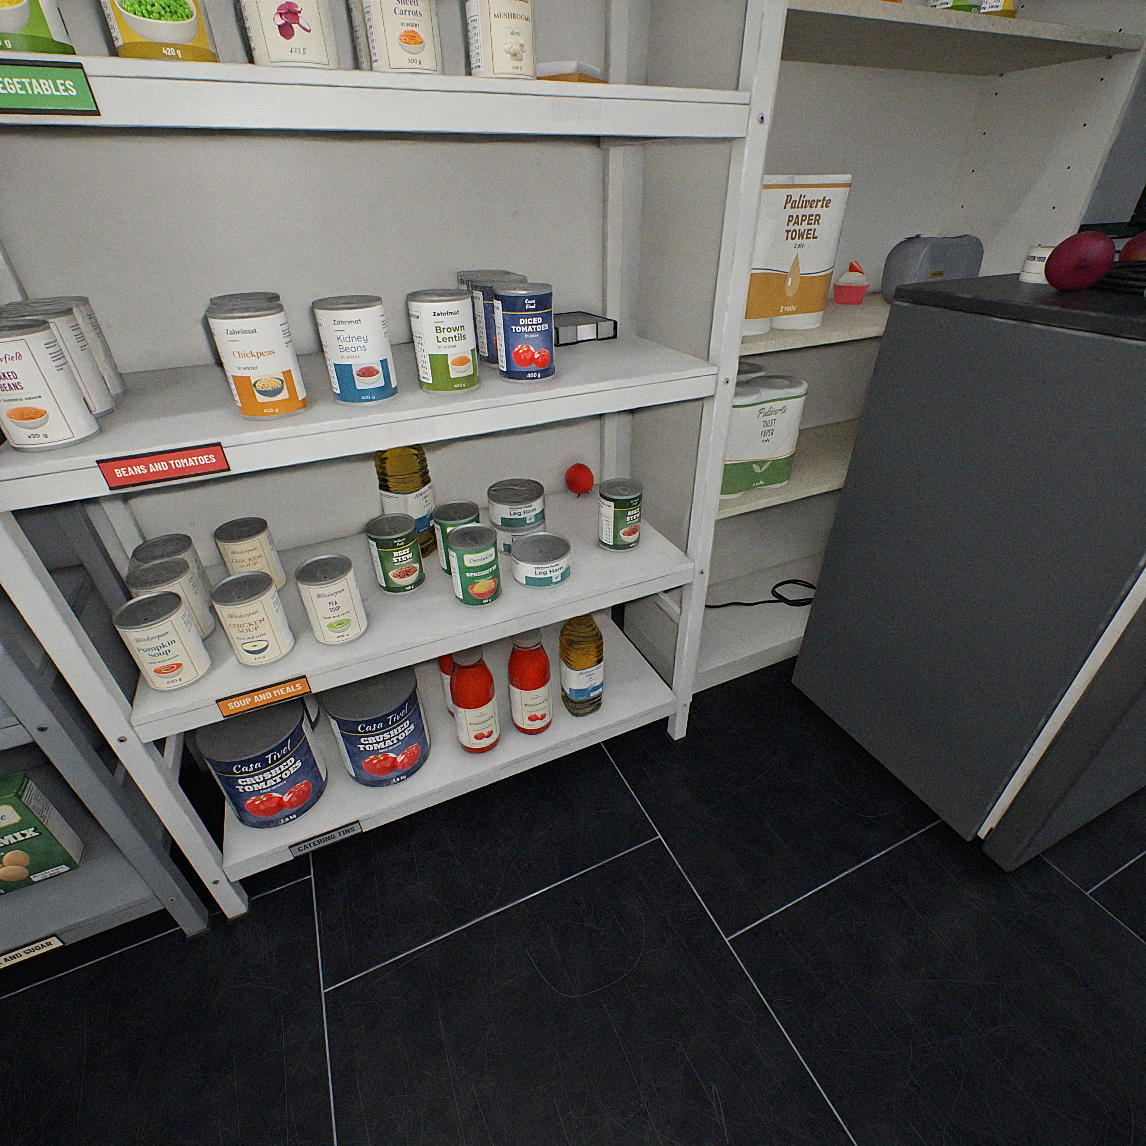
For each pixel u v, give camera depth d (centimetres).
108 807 76.4
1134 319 66.0
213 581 97.5
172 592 75.6
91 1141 74.5
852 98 109.1
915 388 91.6
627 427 127.9
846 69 105.9
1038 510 79.8
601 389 76.3
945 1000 86.0
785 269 94.0
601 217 100.5
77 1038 83.7
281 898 99.9
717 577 161.5
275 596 78.1
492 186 91.3
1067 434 74.5
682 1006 85.9
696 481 94.2
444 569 97.4
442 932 94.9
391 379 69.3
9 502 55.8
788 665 146.8
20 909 85.2
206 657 78.7
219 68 47.3
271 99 49.5
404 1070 80.1
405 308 94.8
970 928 94.3
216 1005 86.8
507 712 116.1
